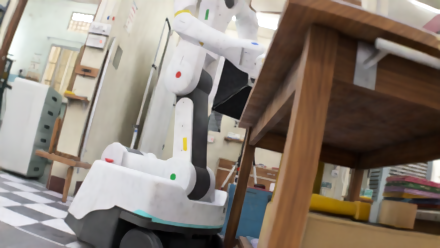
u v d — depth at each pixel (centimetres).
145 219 124.0
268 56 80.1
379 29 54.4
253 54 125.0
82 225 138.6
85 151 304.9
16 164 306.1
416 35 53.8
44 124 331.3
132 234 127.2
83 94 300.0
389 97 60.1
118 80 363.5
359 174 168.5
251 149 171.2
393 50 49.7
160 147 536.4
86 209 141.5
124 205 130.1
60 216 195.8
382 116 101.7
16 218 154.6
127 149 165.8
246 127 177.5
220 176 556.5
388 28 54.0
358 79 58.7
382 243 59.6
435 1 317.2
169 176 144.3
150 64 481.3
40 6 655.1
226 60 406.6
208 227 142.8
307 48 58.9
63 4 652.9
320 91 57.5
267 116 113.1
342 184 289.2
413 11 415.2
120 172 138.8
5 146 306.4
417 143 114.5
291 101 79.9
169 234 151.3
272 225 54.6
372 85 58.5
